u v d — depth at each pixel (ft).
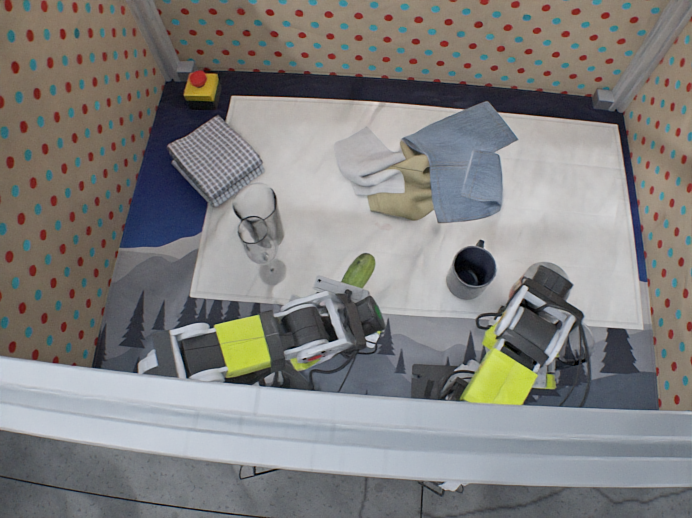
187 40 3.750
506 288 3.424
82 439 0.810
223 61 3.963
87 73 2.899
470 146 3.795
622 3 3.077
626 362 3.248
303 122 3.882
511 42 3.539
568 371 3.231
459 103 3.952
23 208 2.446
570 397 3.173
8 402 0.833
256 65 3.990
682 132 3.073
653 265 3.376
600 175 3.732
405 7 3.332
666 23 3.041
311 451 0.808
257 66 4.001
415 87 4.004
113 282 3.439
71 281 2.948
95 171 3.123
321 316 2.486
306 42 3.716
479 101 3.960
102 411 0.855
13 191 2.355
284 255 3.505
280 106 3.936
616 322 3.340
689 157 2.989
